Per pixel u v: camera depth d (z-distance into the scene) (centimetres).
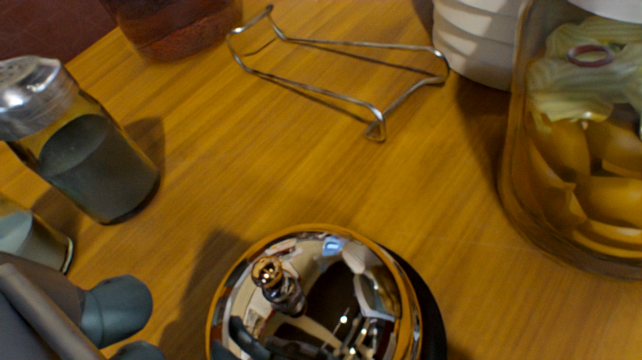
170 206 20.1
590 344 11.6
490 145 17.4
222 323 10.6
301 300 10.0
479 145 17.6
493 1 16.3
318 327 9.6
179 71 29.1
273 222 17.7
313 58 25.7
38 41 59.5
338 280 10.3
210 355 10.7
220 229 18.3
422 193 16.7
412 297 11.7
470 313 13.1
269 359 9.5
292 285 9.7
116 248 19.2
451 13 18.9
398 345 10.0
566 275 13.1
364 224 16.4
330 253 10.9
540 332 12.2
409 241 15.4
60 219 21.7
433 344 12.4
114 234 19.8
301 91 23.7
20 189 24.7
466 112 19.1
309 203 17.9
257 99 24.3
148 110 26.7
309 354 9.3
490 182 16.2
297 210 17.8
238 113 23.8
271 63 26.6
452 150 17.8
